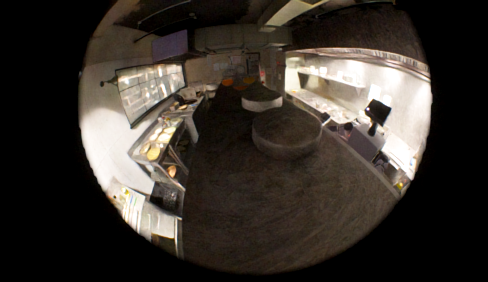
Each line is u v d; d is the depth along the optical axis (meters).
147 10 0.568
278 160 0.260
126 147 0.634
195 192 0.158
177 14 1.115
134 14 0.429
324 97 2.531
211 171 0.226
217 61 3.704
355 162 0.178
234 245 0.052
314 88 2.933
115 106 0.565
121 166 0.381
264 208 0.136
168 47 1.584
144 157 0.770
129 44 0.734
